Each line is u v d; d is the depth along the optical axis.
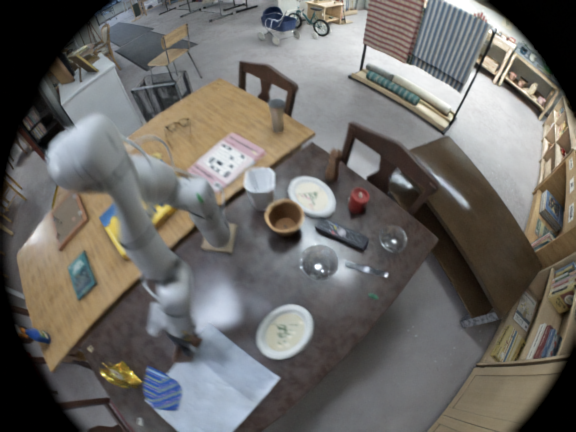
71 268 0.856
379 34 1.937
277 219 0.981
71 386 1.195
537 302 1.445
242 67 1.243
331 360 0.779
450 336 1.477
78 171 0.237
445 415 1.161
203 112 1.255
